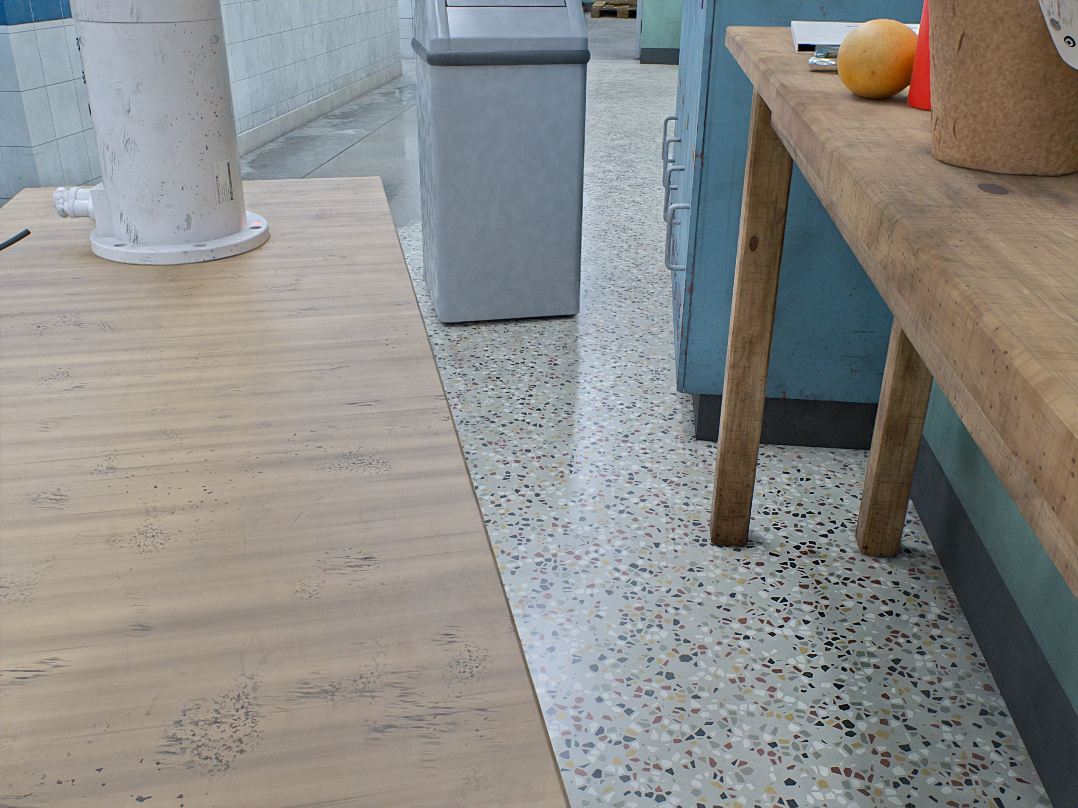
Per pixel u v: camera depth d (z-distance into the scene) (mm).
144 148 653
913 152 492
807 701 1192
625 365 2141
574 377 2079
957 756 1113
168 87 641
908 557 1477
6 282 635
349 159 4147
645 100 5829
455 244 2252
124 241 688
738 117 1557
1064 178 440
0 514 379
